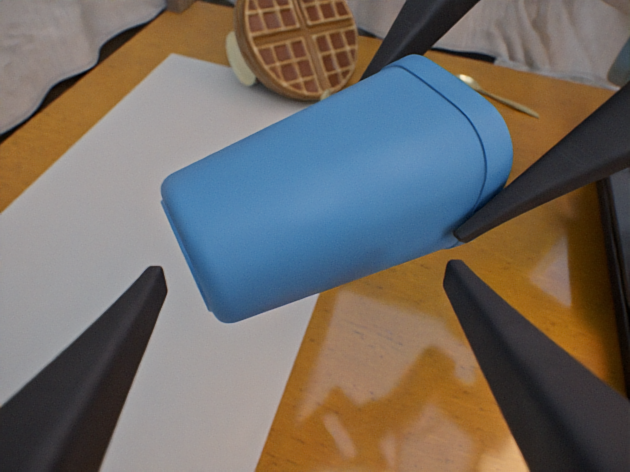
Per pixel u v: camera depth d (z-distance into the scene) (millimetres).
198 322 377
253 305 120
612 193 447
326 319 387
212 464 308
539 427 66
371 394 347
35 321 369
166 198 115
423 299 406
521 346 76
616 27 615
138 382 342
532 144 564
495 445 328
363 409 339
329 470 311
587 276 434
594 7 594
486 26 676
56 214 443
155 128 538
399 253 137
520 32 660
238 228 109
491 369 82
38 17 526
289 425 329
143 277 97
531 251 450
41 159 493
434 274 425
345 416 335
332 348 370
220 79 615
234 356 360
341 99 133
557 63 662
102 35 652
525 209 131
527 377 70
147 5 698
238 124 553
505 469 318
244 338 370
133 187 473
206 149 519
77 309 378
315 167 115
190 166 122
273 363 358
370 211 117
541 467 65
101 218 443
